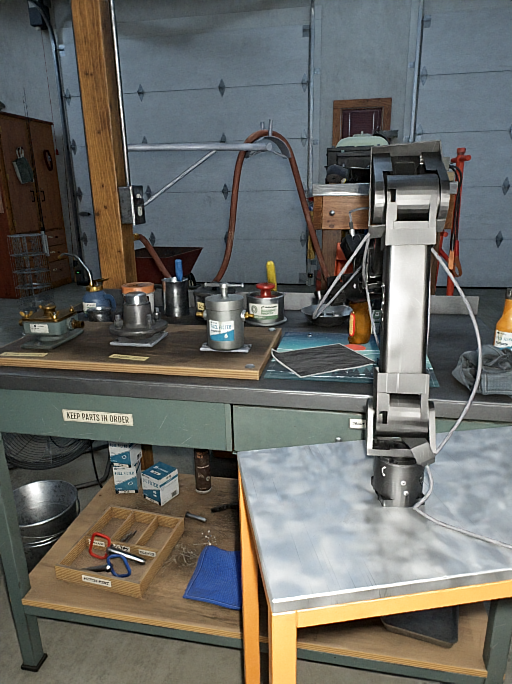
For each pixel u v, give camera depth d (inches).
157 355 42.15
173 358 41.28
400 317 23.19
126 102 247.20
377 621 45.75
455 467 27.12
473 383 35.65
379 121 231.28
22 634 50.64
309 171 238.16
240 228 254.96
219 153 245.85
